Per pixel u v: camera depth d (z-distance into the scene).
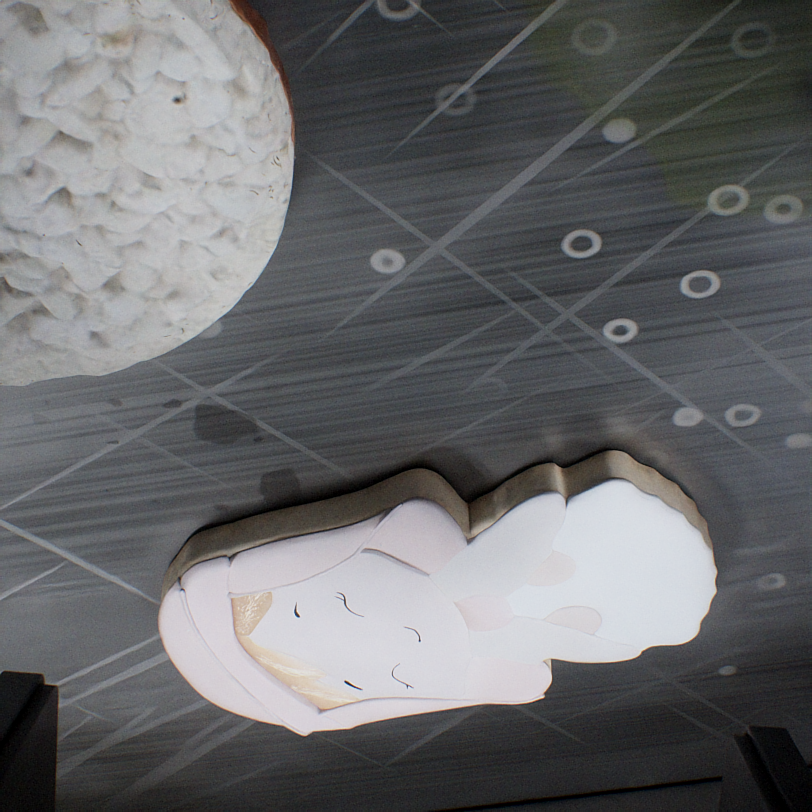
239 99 0.224
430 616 0.315
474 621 0.317
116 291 0.250
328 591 0.308
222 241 0.242
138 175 0.234
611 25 0.229
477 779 0.381
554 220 0.255
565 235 0.258
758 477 0.302
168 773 0.377
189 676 0.331
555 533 0.297
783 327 0.273
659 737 0.369
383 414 0.288
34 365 0.263
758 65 0.234
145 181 0.235
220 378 0.280
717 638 0.340
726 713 0.362
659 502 0.294
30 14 0.215
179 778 0.379
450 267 0.262
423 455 0.296
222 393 0.283
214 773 0.377
